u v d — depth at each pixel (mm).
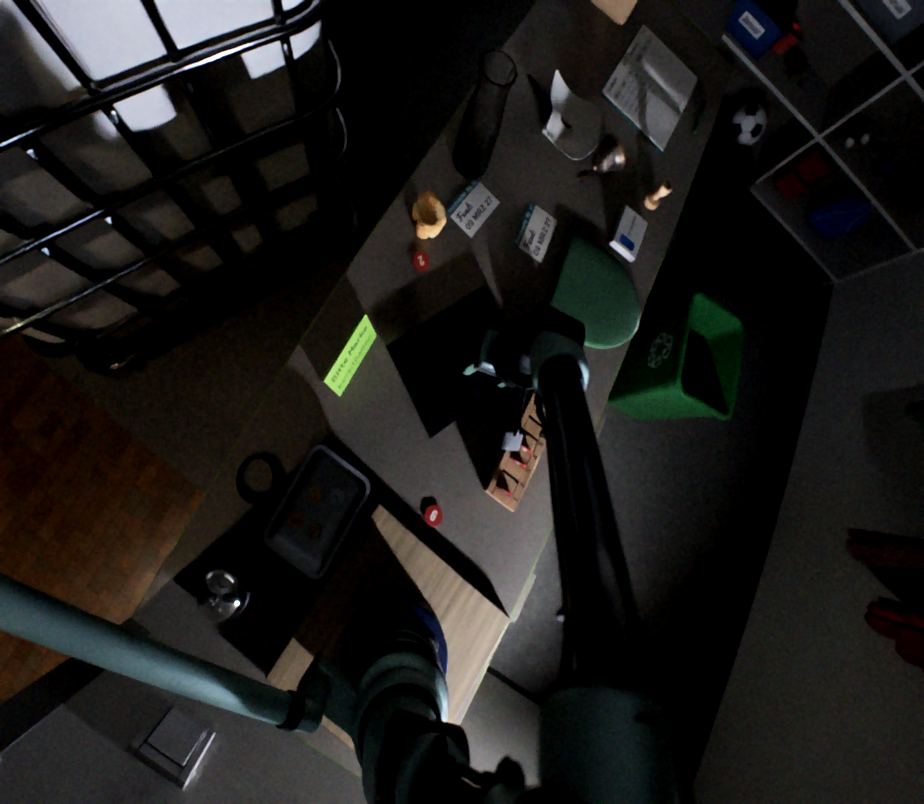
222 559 567
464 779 221
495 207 747
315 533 595
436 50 1855
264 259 1336
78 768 328
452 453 664
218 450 1408
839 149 1700
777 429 1987
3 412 1262
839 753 1172
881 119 1717
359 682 433
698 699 1674
